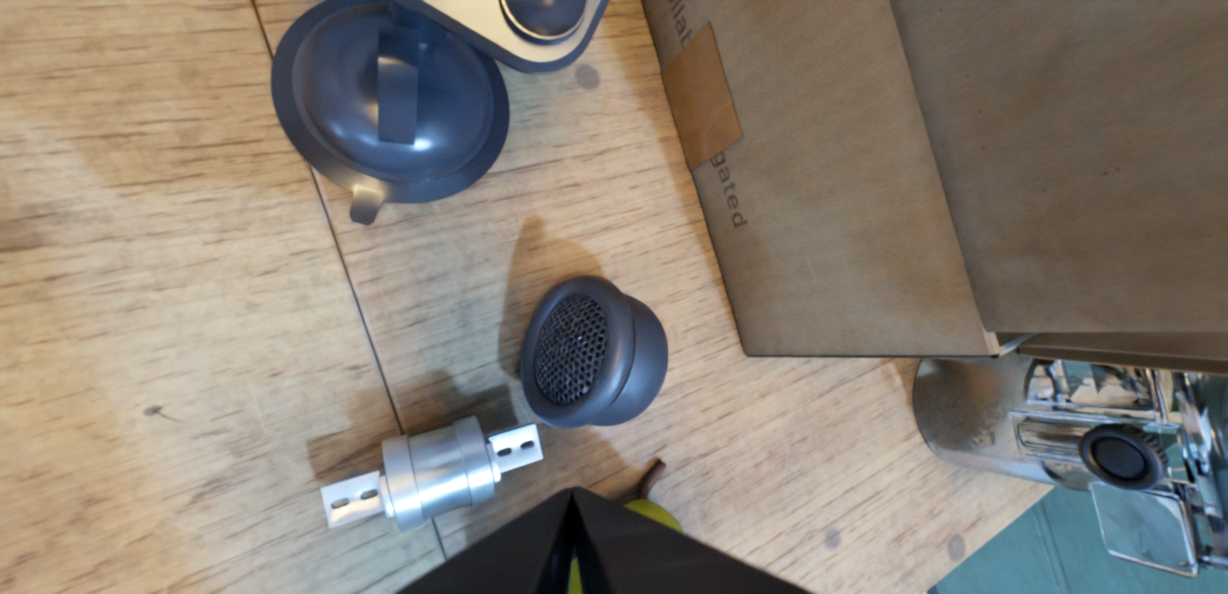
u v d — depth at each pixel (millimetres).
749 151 200
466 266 196
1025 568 1123
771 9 172
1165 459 179
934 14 127
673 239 232
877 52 144
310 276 176
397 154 178
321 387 174
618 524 70
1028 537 1096
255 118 175
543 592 57
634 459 214
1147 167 98
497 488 193
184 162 166
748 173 203
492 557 61
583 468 206
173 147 165
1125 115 99
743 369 239
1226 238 91
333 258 179
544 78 216
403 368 184
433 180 192
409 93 161
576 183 217
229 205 169
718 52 200
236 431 164
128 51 163
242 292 168
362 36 173
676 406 224
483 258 199
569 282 185
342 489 159
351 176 182
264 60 177
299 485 169
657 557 58
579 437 206
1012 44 113
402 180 186
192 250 164
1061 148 110
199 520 158
